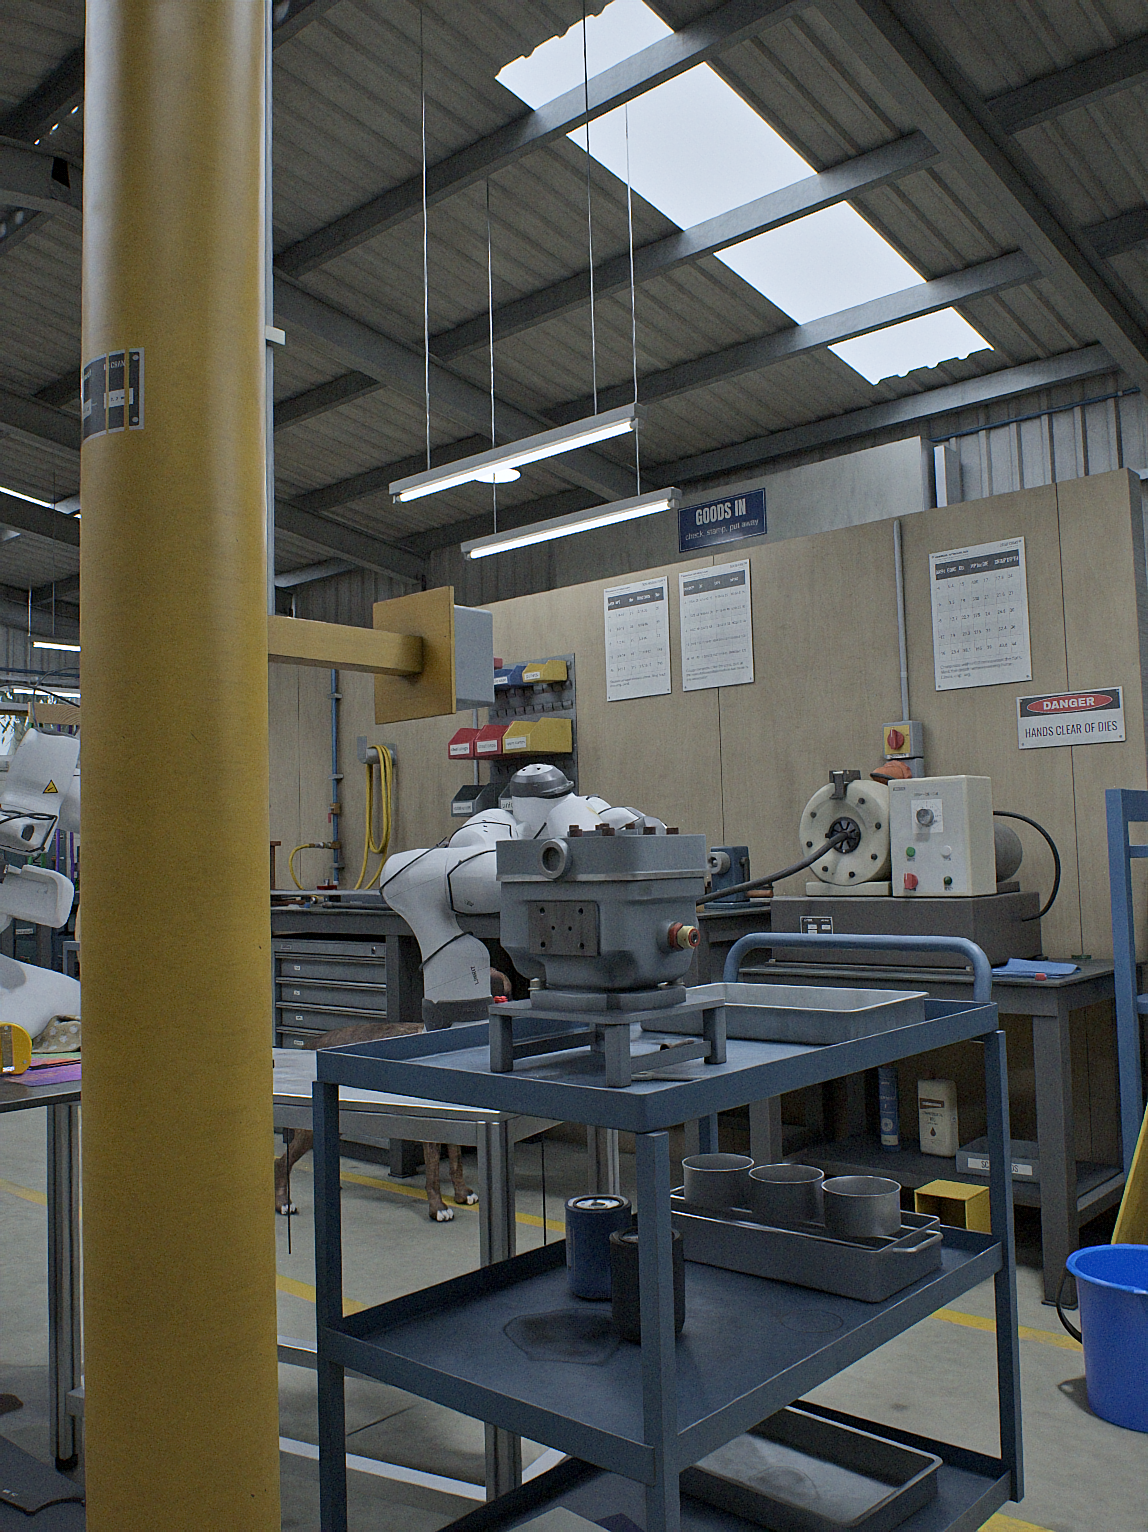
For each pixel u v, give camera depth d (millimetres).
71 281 7196
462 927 4122
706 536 8427
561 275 6799
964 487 7673
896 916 3306
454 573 10684
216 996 1107
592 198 6120
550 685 4885
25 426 8313
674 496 5087
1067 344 7088
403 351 7294
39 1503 1721
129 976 1090
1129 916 3069
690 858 1575
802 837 3593
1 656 13072
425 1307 1695
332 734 5742
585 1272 1721
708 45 4839
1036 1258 3258
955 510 3815
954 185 5814
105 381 1136
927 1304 1644
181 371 1132
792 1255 1765
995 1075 1839
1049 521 3621
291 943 4806
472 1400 1384
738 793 4305
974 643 3756
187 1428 1067
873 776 3651
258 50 1224
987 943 3223
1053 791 3588
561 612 4877
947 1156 3506
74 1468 2245
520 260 6687
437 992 2076
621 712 4660
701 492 8472
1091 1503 2028
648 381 7764
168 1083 1084
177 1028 1089
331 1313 1567
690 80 5273
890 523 3958
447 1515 2058
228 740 1133
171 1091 1084
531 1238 3570
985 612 3736
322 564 11646
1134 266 6314
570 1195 4015
